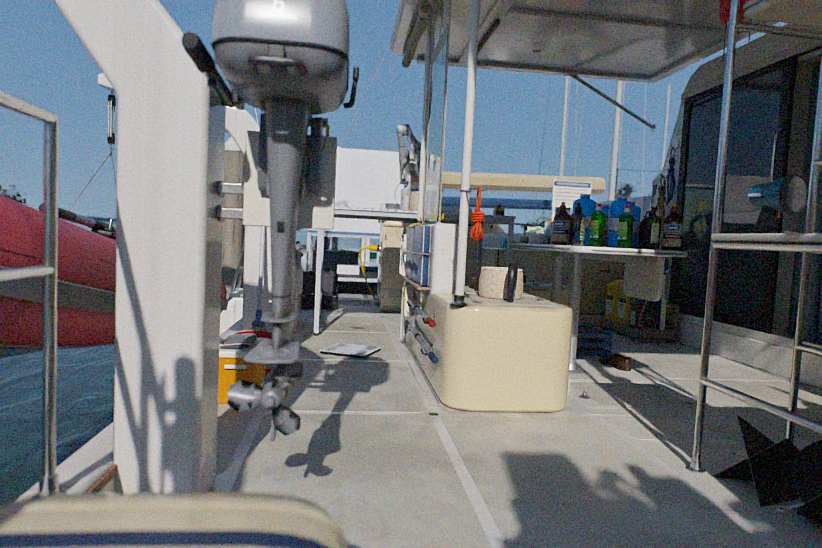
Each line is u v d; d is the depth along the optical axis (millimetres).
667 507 1614
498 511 1540
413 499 1586
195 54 1129
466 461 1877
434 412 2391
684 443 2158
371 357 3408
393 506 1539
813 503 1496
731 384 3167
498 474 1785
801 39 3474
